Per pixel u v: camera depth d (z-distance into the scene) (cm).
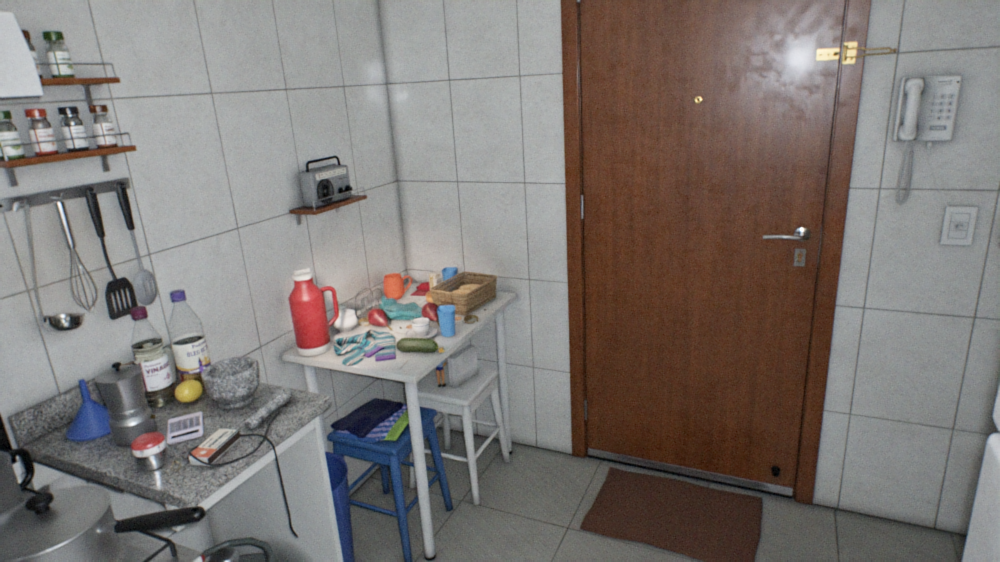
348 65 232.5
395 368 195.1
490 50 232.7
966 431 204.8
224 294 188.5
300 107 211.6
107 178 153.4
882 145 190.1
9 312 136.1
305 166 215.9
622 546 218.7
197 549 186.8
